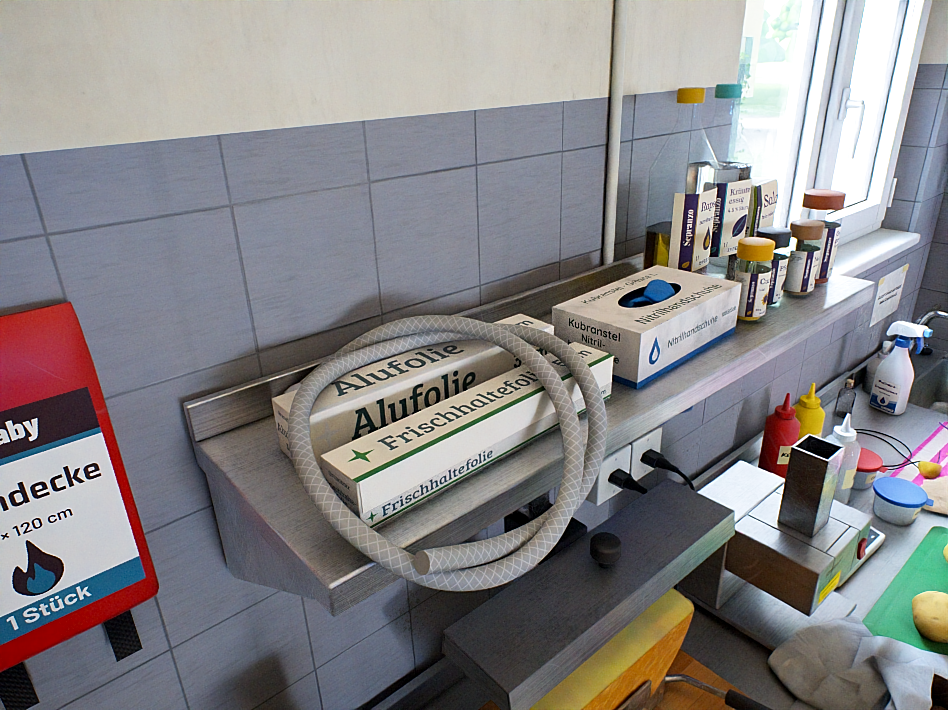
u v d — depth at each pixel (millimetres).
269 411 683
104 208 555
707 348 807
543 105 844
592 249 994
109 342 588
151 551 672
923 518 1362
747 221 1035
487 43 760
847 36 1465
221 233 625
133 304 592
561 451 608
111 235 564
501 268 880
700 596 1142
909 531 1327
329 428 587
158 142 567
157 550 676
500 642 675
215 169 604
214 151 599
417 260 785
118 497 583
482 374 692
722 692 921
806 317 889
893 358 1707
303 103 640
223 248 630
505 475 576
